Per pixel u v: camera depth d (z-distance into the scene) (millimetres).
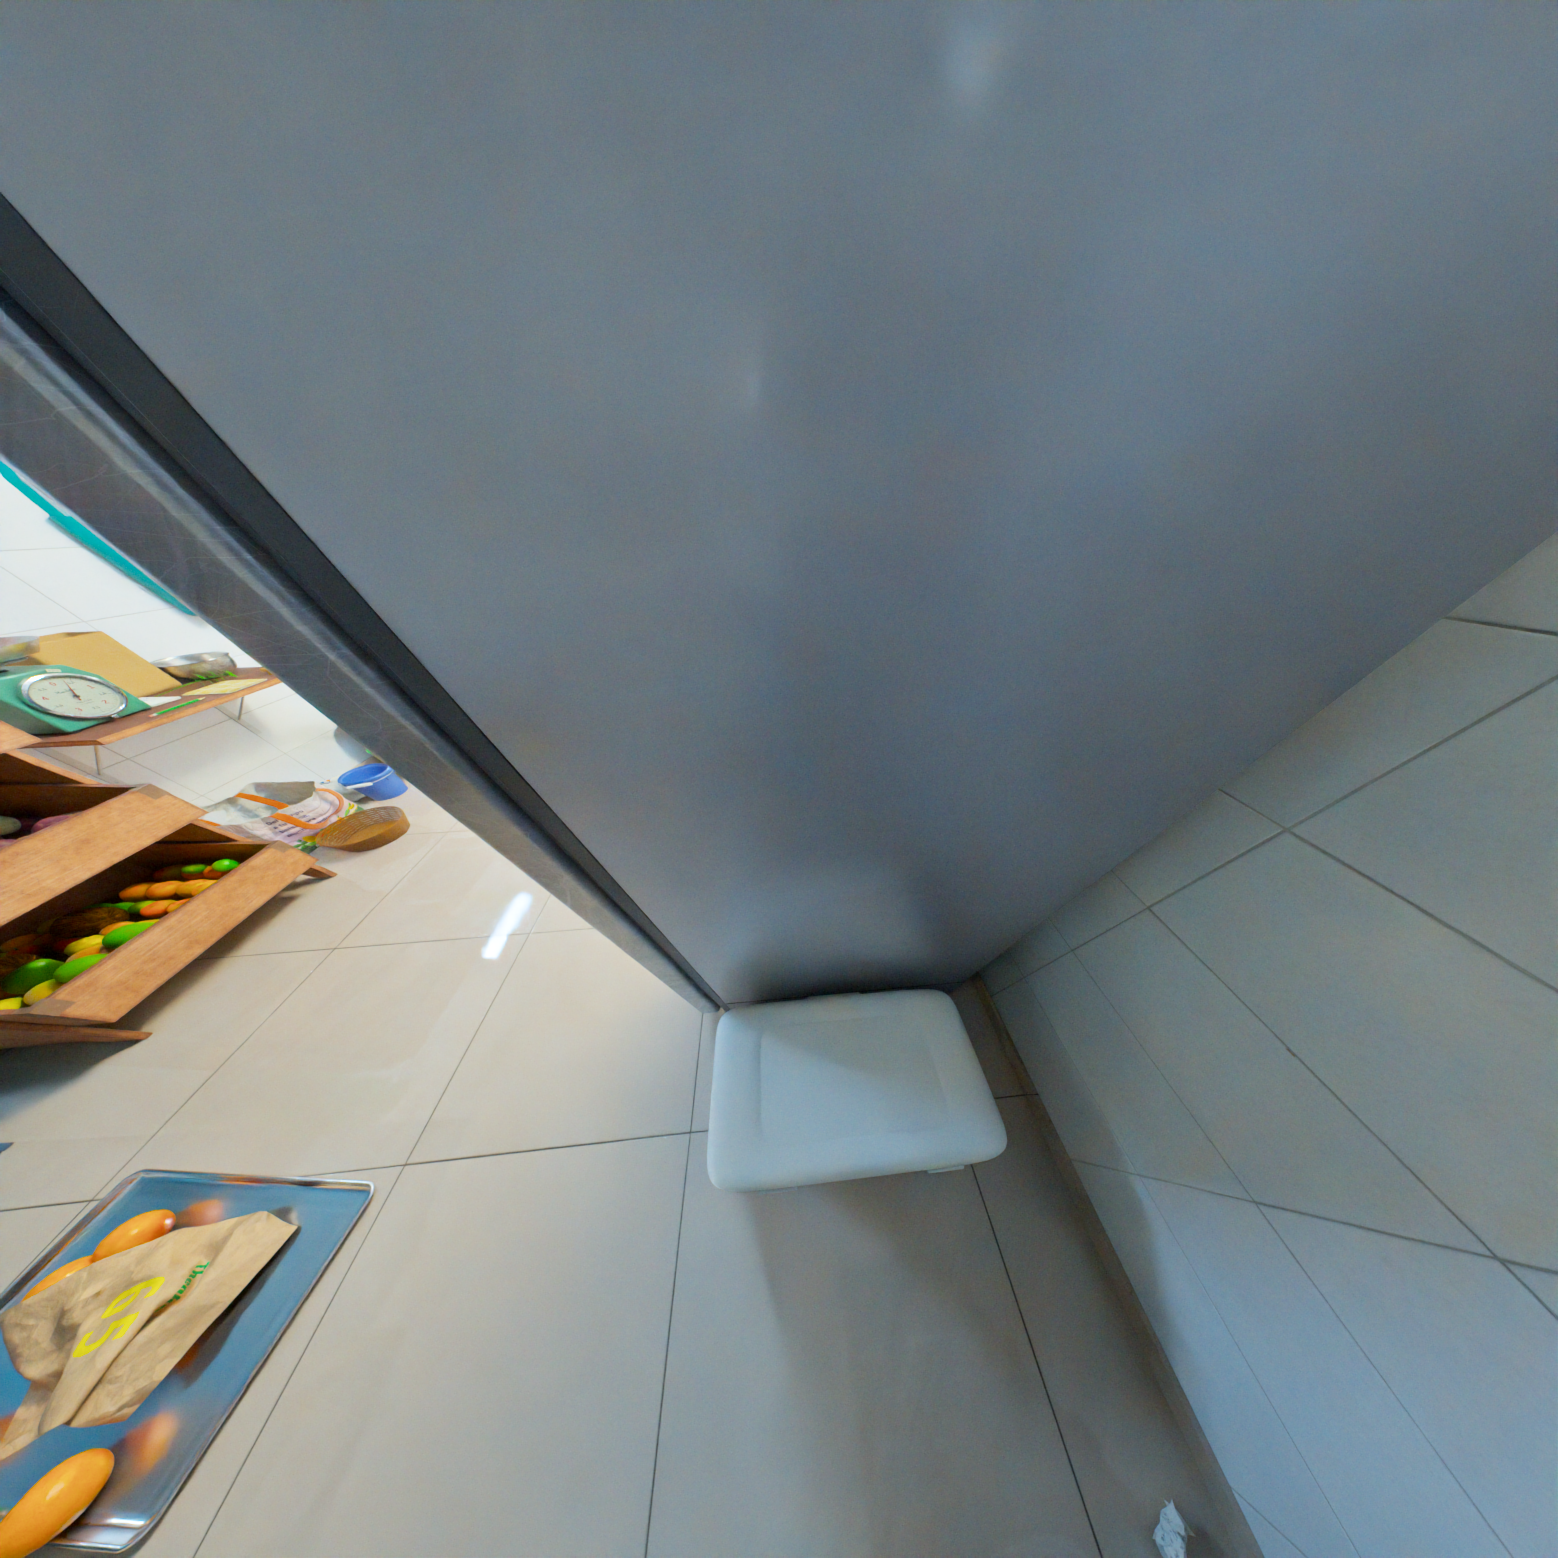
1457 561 206
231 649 1632
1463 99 103
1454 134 107
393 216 103
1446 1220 321
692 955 614
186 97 90
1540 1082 274
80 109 90
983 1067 964
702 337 124
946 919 584
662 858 374
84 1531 526
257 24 84
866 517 167
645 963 625
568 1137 863
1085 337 131
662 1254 725
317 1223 760
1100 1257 716
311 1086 944
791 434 144
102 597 1325
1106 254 118
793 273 116
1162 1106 571
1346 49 97
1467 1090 305
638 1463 565
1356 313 132
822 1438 579
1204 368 139
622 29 88
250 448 135
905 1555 514
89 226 101
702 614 193
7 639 1060
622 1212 769
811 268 115
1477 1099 301
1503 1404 302
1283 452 161
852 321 124
